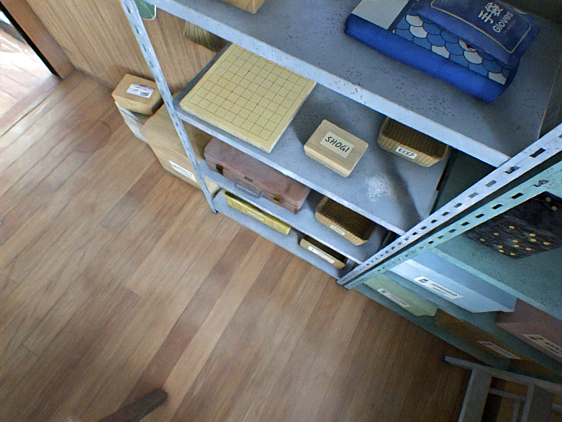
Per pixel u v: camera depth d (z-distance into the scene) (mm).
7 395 1395
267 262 1700
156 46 1420
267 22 571
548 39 599
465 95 530
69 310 1547
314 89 1025
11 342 1477
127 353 1489
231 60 1015
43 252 1649
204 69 1031
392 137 962
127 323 1539
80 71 2121
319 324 1591
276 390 1465
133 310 1564
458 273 1012
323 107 998
